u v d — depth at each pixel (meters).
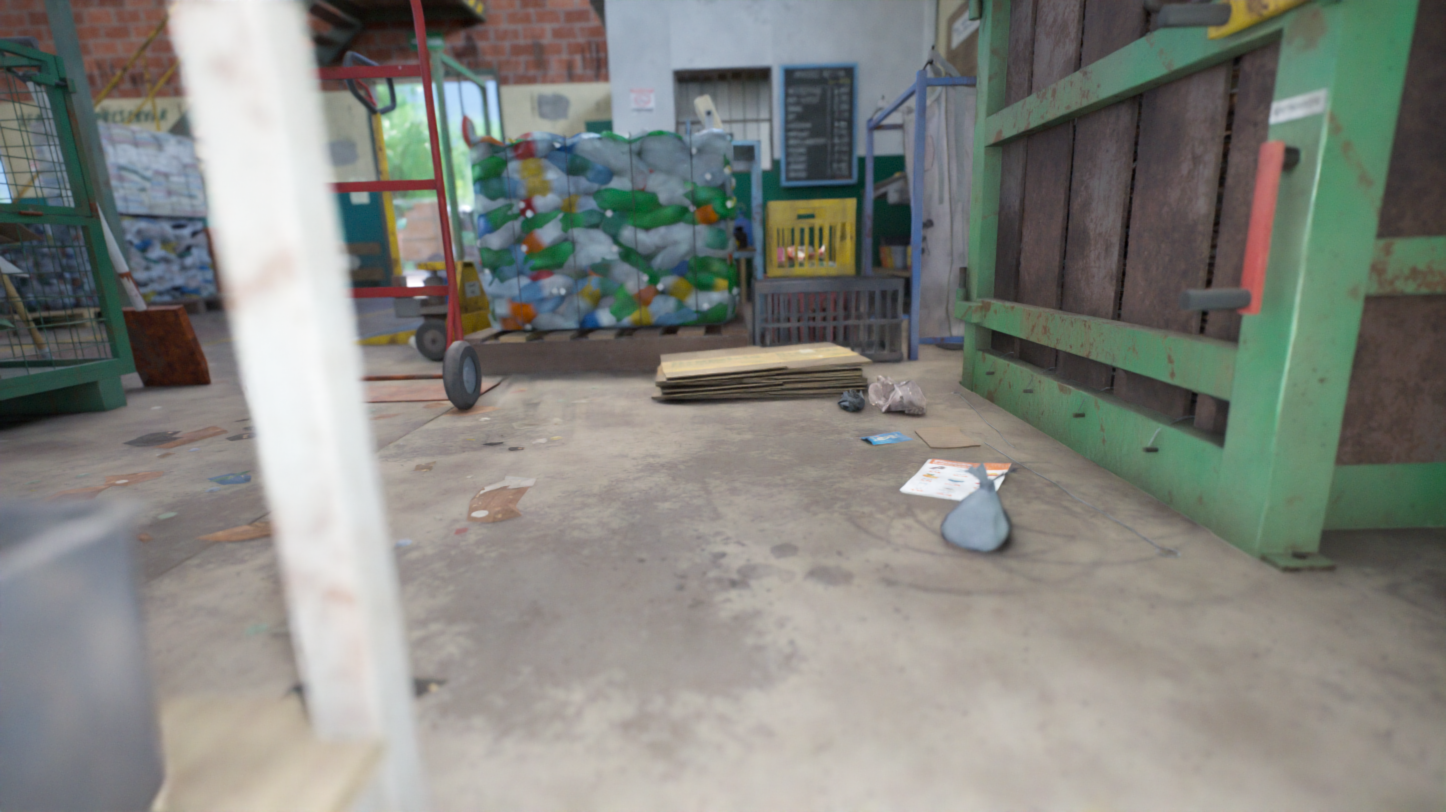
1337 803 0.524
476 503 1.215
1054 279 1.568
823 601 0.847
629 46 5.368
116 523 0.317
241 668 0.745
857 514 1.118
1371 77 0.780
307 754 0.388
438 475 1.389
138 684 0.339
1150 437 1.151
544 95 8.237
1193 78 1.082
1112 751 0.585
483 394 2.197
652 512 1.155
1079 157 1.440
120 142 5.744
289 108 0.335
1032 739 0.602
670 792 0.556
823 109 5.462
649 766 0.584
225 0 0.312
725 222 2.580
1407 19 0.766
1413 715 0.616
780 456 1.443
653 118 5.491
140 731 0.341
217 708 0.431
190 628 0.831
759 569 0.937
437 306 2.896
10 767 0.277
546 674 0.717
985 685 0.677
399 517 1.169
